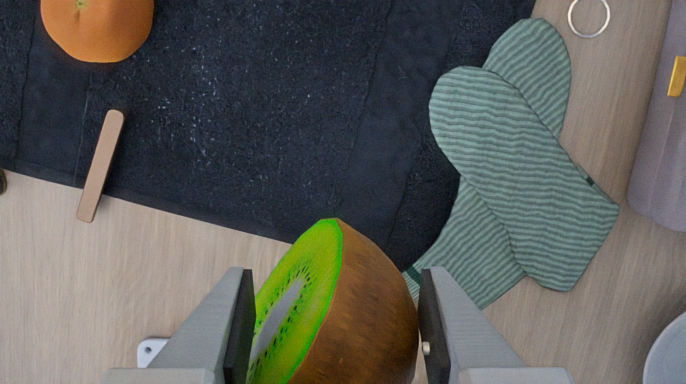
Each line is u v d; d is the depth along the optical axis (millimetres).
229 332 117
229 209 402
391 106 385
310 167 395
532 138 384
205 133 391
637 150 393
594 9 373
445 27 373
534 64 374
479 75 373
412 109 385
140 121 389
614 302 418
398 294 126
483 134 380
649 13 372
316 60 379
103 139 383
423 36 374
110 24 328
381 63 378
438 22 372
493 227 401
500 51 372
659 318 421
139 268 417
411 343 126
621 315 421
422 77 380
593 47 378
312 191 399
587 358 429
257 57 379
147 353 427
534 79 377
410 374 127
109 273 418
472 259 407
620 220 404
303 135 390
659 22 374
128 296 422
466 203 395
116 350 432
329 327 112
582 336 425
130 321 427
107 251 414
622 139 391
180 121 389
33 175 399
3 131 392
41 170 398
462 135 382
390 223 403
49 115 389
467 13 371
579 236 393
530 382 95
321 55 378
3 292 423
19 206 408
